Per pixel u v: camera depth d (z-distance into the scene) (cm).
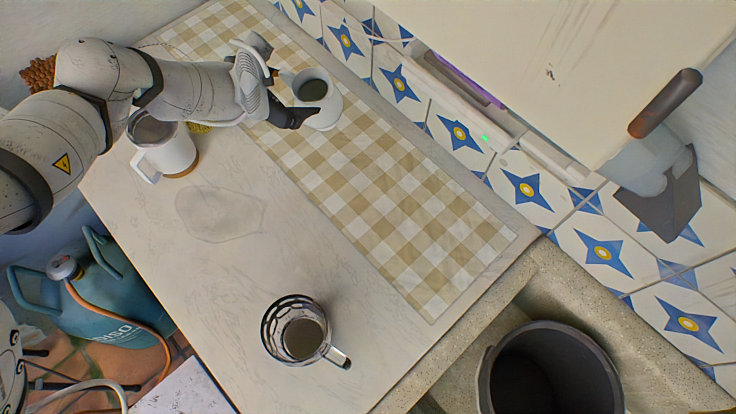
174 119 49.6
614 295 73.9
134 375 145.9
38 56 86.0
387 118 89.1
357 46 85.5
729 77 39.9
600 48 19.6
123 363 147.5
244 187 81.9
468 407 84.9
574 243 72.7
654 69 18.3
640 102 19.8
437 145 86.4
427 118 83.2
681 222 43.8
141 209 79.7
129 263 117.2
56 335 151.2
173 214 79.3
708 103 42.9
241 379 67.3
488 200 81.2
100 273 112.9
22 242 115.1
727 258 51.4
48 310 105.6
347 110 89.7
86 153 34.6
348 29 84.0
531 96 24.7
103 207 79.8
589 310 72.8
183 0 100.2
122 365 147.2
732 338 58.8
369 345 69.8
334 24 86.8
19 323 135.9
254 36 53.9
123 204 80.1
